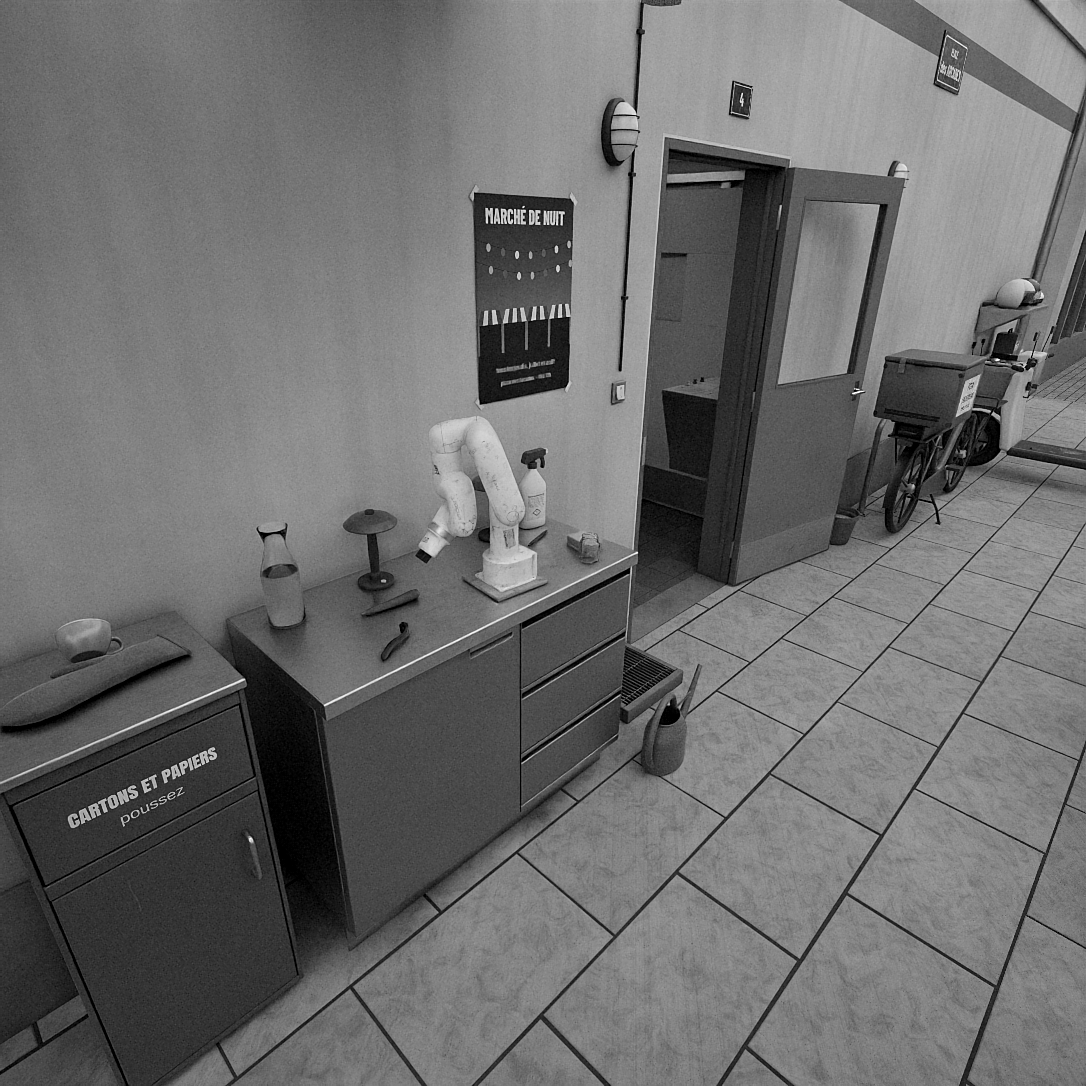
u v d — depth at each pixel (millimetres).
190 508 1607
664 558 4196
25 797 1157
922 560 4207
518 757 2055
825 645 3317
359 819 1645
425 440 2044
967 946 1910
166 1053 1533
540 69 1940
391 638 1676
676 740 2461
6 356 1279
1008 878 2116
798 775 2511
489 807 2024
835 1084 1595
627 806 2365
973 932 1949
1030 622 3540
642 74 2230
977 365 3964
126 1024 1435
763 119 2791
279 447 1720
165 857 1383
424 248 1846
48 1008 1712
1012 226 5914
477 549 2155
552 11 1911
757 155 2837
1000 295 5872
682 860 2163
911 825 2303
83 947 1314
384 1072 1608
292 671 1545
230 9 1368
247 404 1629
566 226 2188
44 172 1239
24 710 1245
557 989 1789
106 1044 1415
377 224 1729
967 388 3943
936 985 1811
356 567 2002
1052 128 5891
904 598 3761
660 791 2431
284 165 1528
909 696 2953
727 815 2337
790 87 2861
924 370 3933
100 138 1282
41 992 1686
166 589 1624
